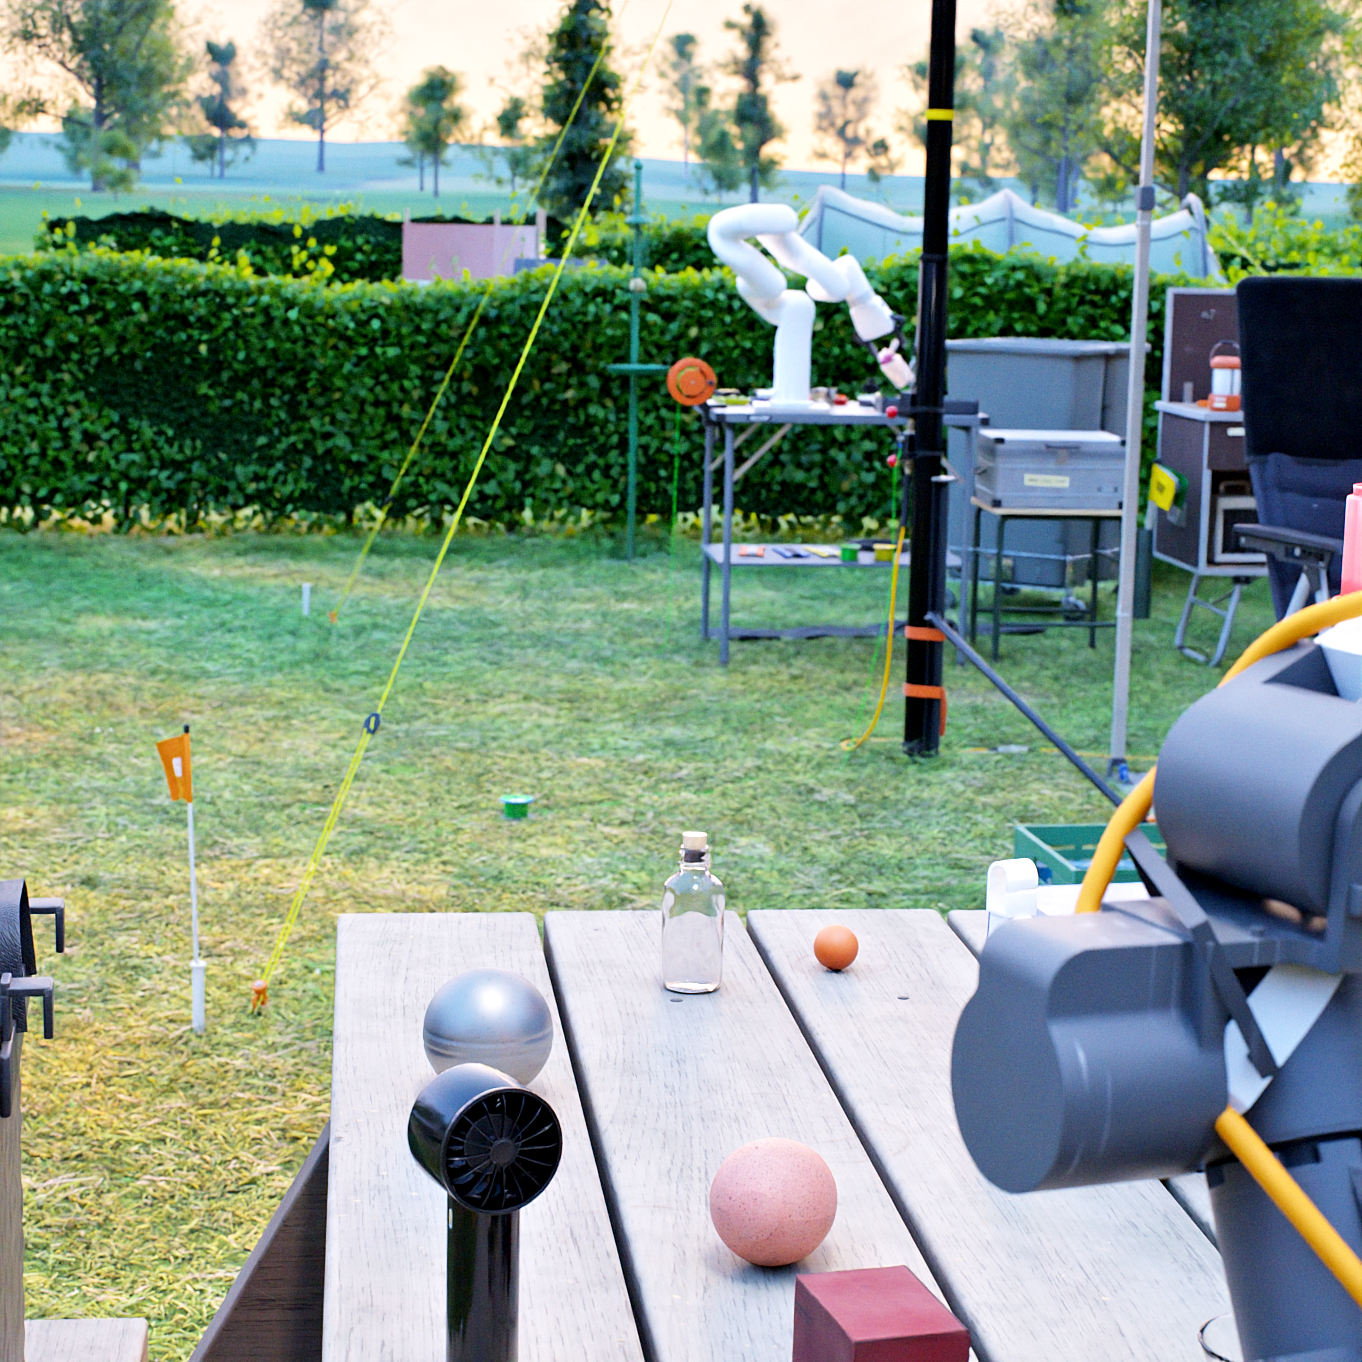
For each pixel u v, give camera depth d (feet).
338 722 22.299
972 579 27.059
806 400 25.535
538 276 34.535
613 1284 4.248
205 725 22.115
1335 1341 2.431
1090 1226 4.540
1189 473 26.189
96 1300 10.440
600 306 34.004
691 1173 4.752
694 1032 5.581
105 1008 14.266
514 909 16.417
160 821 18.700
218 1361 5.904
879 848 18.327
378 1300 4.163
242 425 33.828
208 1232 11.171
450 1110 3.721
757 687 24.684
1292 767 2.446
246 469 33.840
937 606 21.155
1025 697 24.112
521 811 19.002
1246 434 18.490
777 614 28.857
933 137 20.616
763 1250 4.249
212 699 23.335
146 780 19.756
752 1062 5.390
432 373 34.057
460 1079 3.777
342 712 22.754
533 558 33.454
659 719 22.977
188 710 22.610
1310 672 2.619
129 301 33.401
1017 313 34.308
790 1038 5.555
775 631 27.621
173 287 33.363
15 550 33.033
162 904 16.409
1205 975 2.431
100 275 33.173
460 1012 5.029
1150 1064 2.415
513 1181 3.804
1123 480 26.070
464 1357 3.797
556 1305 4.160
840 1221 4.539
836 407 26.228
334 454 33.933
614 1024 5.624
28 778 20.020
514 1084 3.754
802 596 30.735
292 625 27.482
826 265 25.356
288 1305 5.901
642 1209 4.573
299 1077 13.049
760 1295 4.217
